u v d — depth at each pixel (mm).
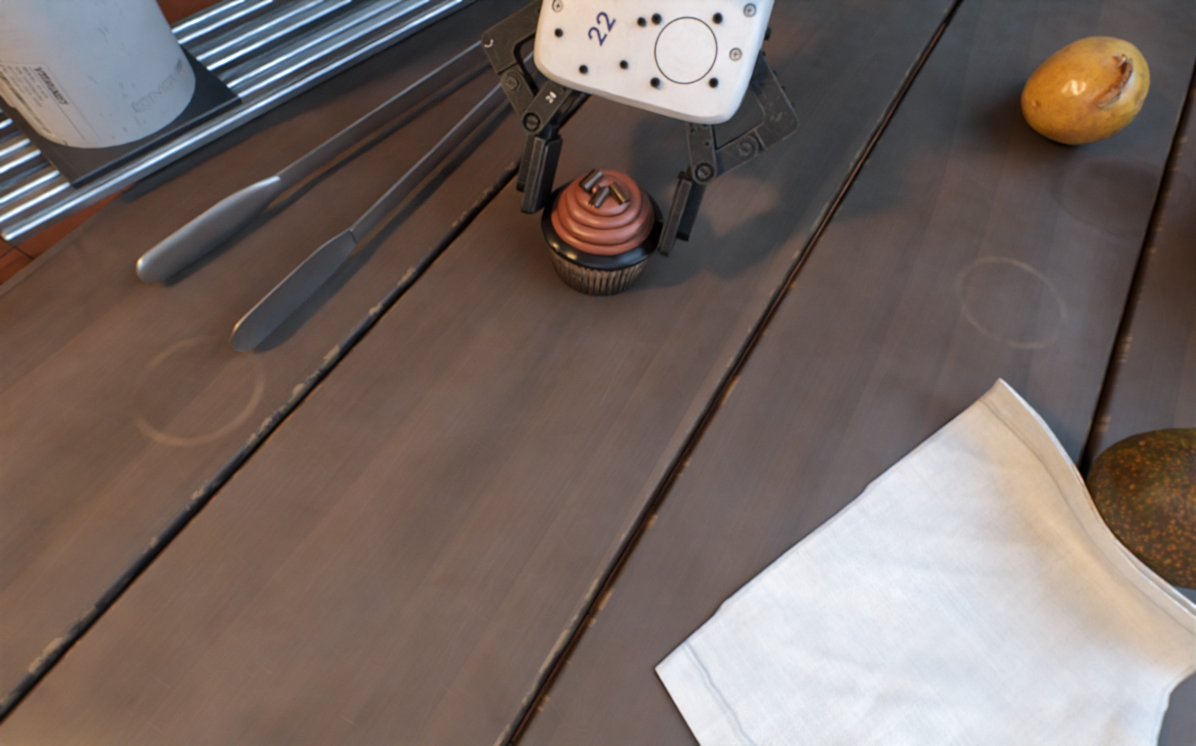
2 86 356
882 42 515
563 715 292
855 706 298
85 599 301
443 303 383
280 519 322
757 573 325
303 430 344
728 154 334
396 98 431
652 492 342
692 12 299
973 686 305
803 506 341
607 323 384
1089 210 448
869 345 388
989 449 358
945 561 330
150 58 371
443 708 290
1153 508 283
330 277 387
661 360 375
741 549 329
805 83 488
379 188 419
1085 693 303
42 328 361
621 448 350
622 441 351
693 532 332
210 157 422
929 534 336
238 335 348
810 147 459
